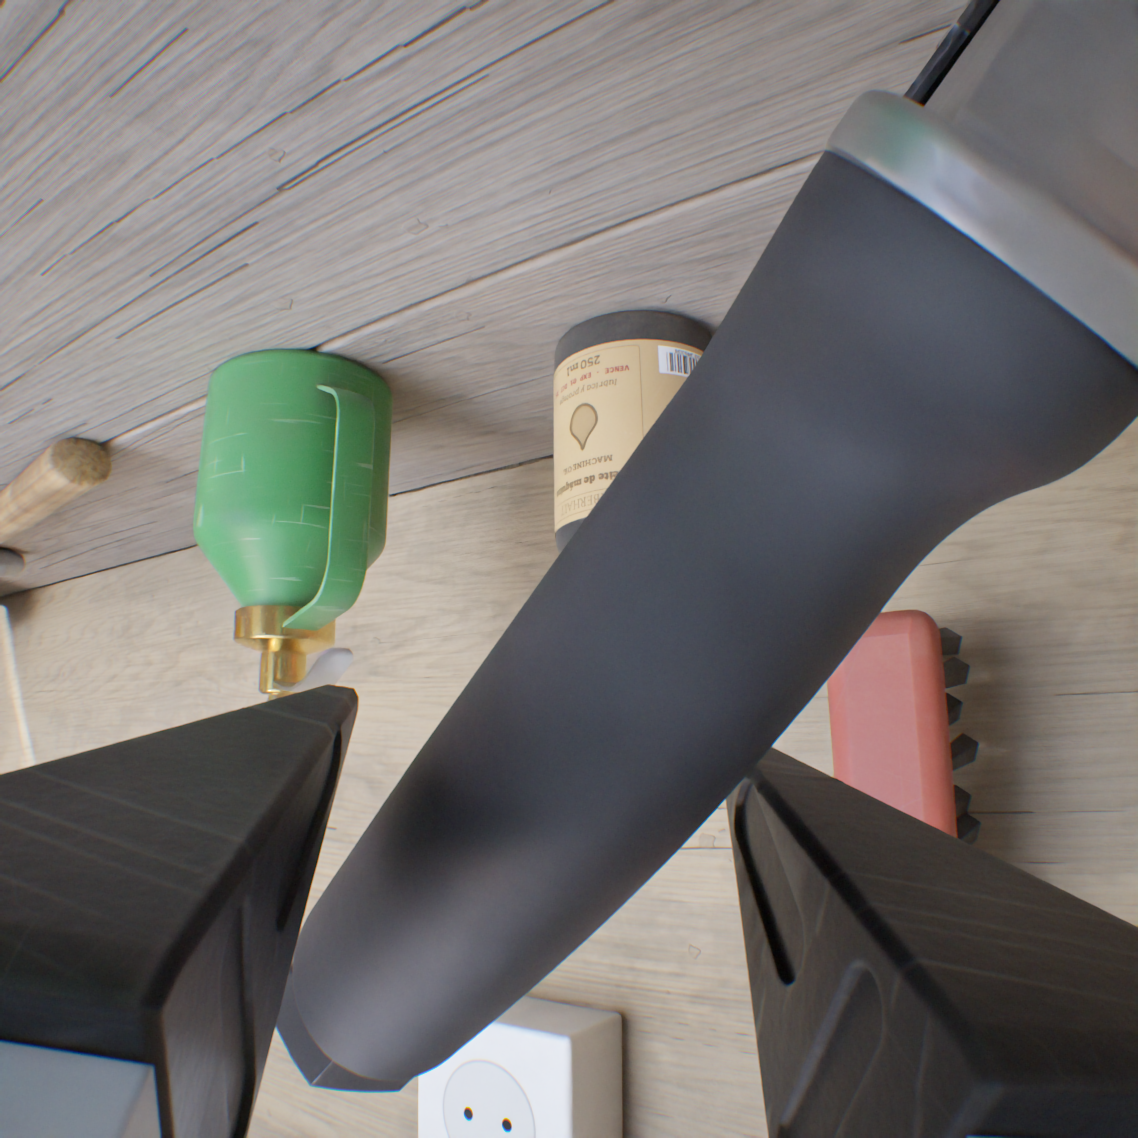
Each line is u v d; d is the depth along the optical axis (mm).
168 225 242
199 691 585
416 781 82
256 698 546
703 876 354
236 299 285
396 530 500
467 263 268
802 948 70
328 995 89
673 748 65
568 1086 320
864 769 245
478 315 301
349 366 329
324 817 84
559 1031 333
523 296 288
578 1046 328
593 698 66
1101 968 53
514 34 177
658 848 71
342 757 91
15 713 758
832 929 63
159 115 197
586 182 228
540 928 74
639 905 368
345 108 198
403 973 81
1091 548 292
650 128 207
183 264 262
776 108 198
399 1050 88
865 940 57
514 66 186
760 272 59
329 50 180
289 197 232
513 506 452
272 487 306
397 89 193
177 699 599
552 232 252
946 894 62
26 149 205
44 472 399
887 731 242
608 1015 355
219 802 62
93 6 164
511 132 208
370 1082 105
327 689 97
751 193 232
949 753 238
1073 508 298
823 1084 61
